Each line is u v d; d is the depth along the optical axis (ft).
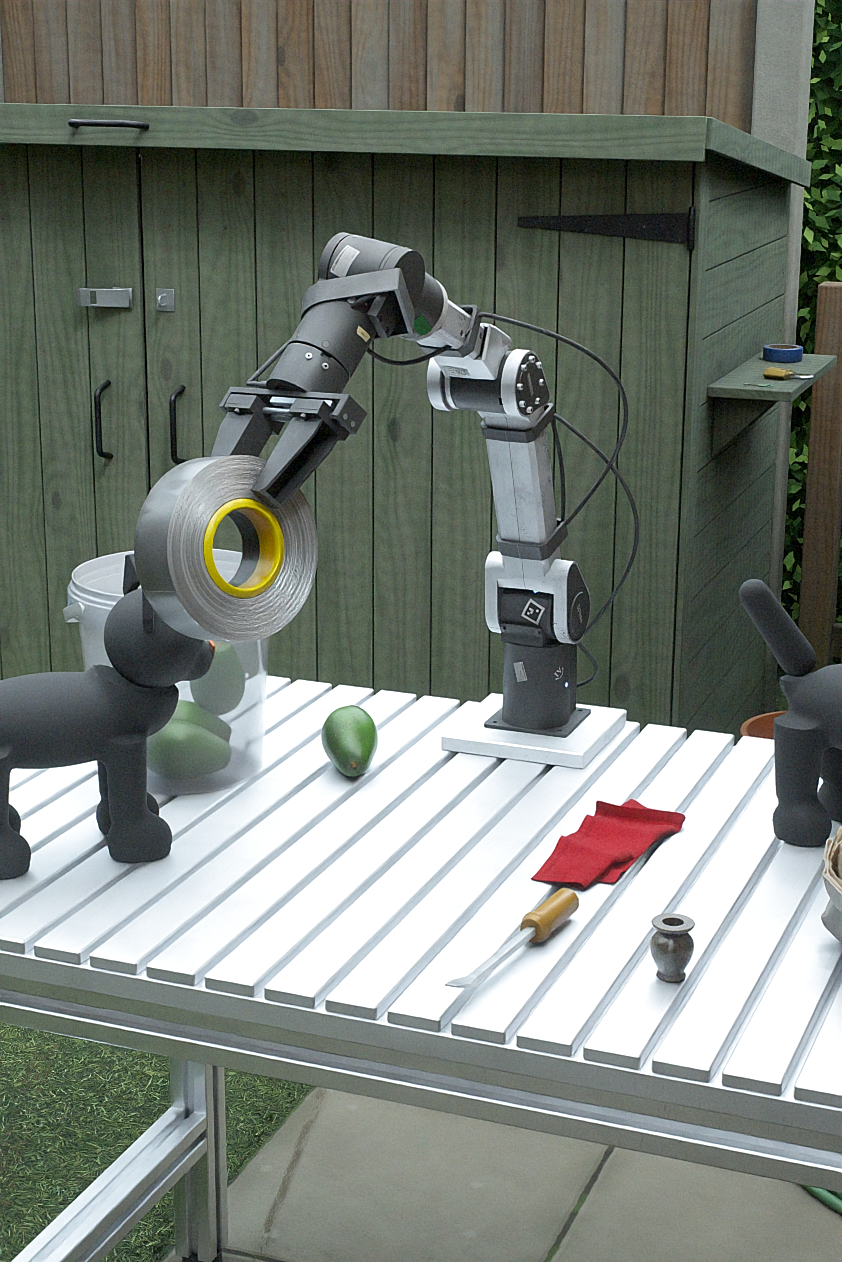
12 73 15.803
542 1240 8.594
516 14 14.314
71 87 15.649
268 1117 9.560
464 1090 5.123
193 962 5.330
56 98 15.737
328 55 14.876
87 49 15.540
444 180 11.607
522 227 11.517
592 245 11.403
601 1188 8.985
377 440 12.164
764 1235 8.639
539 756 6.793
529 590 6.863
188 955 5.370
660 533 11.694
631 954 5.391
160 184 12.232
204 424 12.541
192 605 5.212
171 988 5.307
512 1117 5.066
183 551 5.190
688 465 11.534
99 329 12.628
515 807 6.415
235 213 12.110
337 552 12.447
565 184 11.368
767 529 14.139
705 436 12.021
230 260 12.199
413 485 12.157
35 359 12.843
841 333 13.979
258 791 6.538
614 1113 4.999
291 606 5.418
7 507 13.196
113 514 12.931
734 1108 4.798
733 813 6.389
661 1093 4.858
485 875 5.893
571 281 11.498
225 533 12.685
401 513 12.231
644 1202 8.879
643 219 11.255
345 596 12.505
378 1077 5.186
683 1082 4.829
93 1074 9.946
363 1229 8.665
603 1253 8.504
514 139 11.085
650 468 11.616
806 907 5.787
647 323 11.407
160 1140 7.984
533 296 11.598
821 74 15.005
